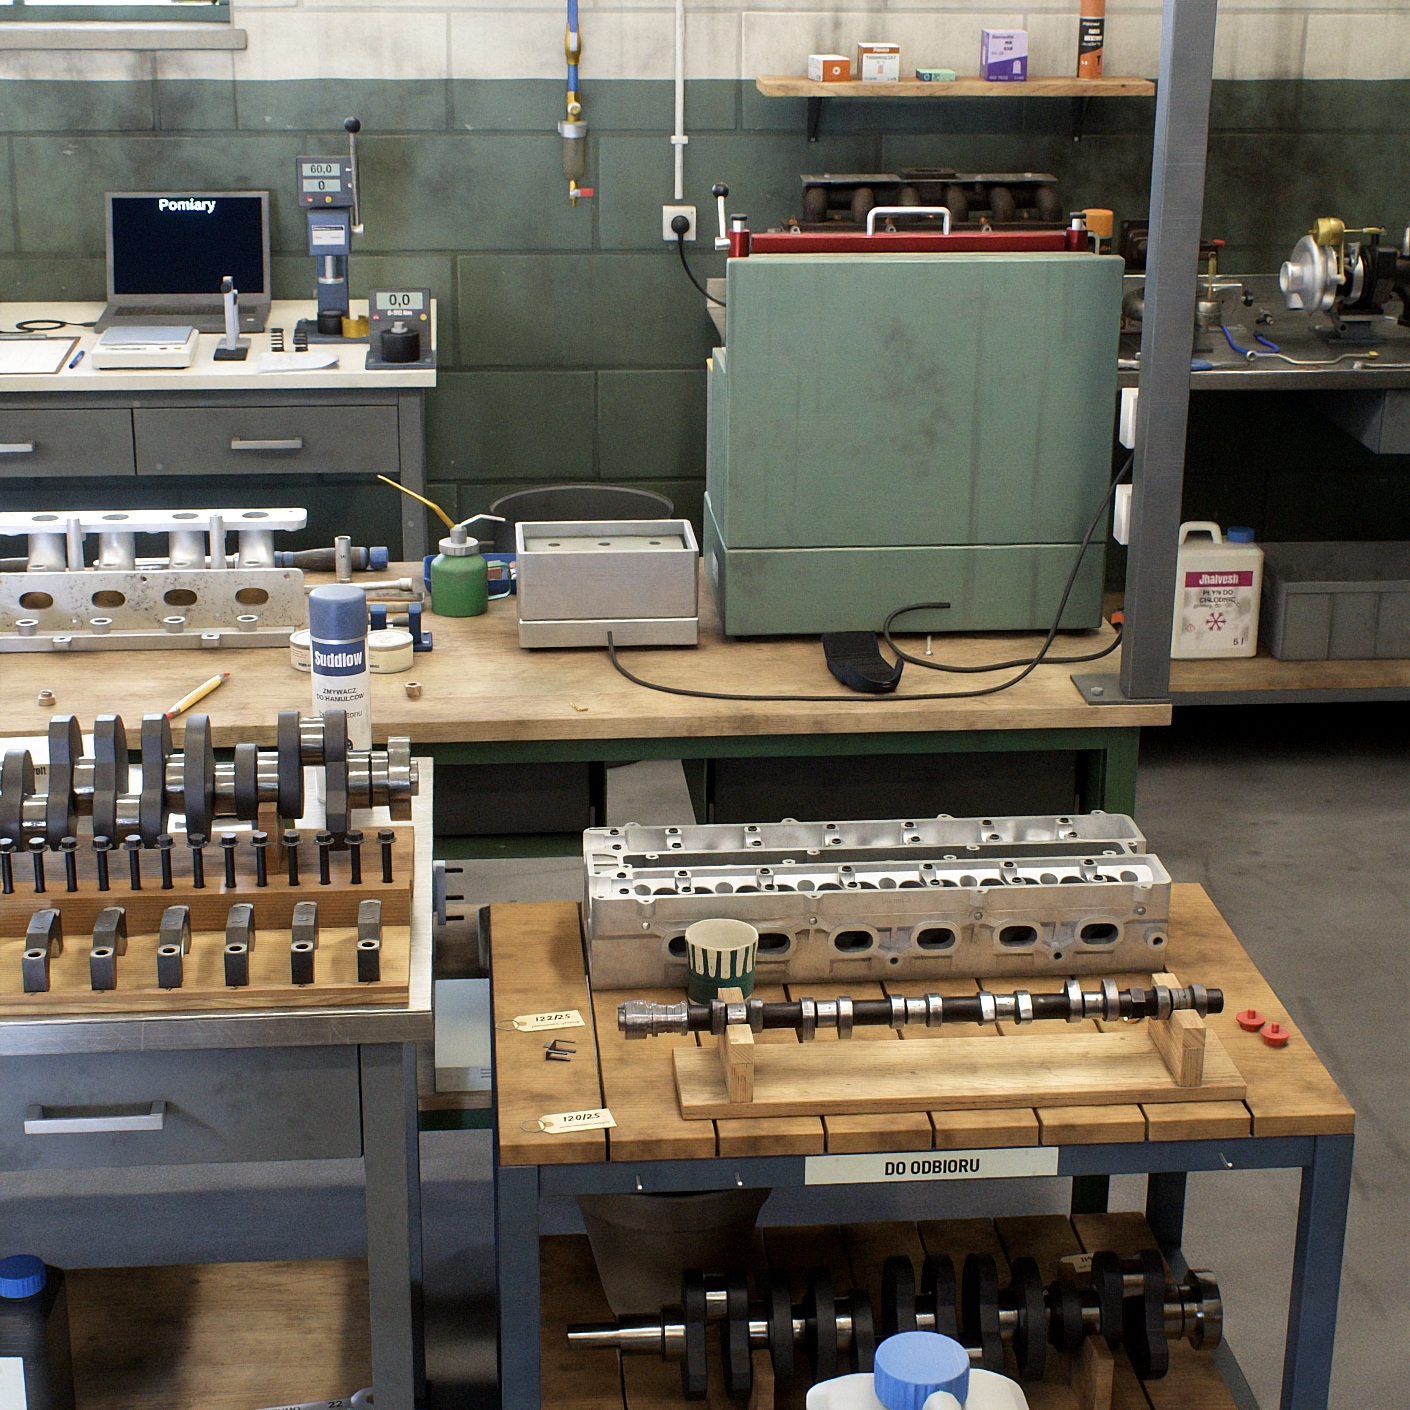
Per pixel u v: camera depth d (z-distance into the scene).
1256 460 5.886
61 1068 2.511
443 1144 3.986
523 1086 2.754
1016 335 3.342
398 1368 2.654
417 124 5.473
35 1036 2.464
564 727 3.177
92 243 5.491
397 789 2.726
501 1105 2.714
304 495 5.709
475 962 3.747
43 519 3.571
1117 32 5.545
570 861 5.026
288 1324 3.159
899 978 3.004
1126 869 3.040
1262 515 5.931
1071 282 3.326
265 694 3.244
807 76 5.473
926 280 3.307
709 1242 3.072
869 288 3.304
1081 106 5.563
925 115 5.564
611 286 5.622
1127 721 3.243
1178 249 3.059
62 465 4.922
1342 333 5.339
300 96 5.432
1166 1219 3.391
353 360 4.987
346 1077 2.543
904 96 5.547
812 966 2.982
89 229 5.481
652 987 2.979
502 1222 2.666
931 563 3.431
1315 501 5.930
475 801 3.312
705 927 2.912
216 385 4.868
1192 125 3.013
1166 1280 3.271
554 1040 2.830
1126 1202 3.843
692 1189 2.680
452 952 3.778
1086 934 3.051
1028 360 3.354
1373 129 5.665
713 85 5.503
